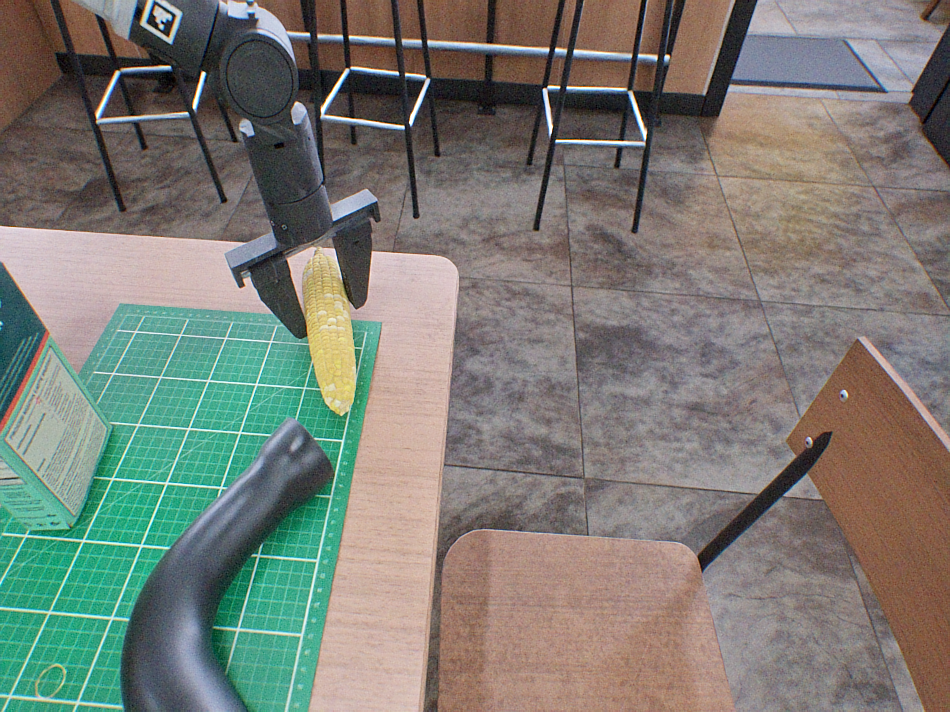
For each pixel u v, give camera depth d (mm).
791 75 2615
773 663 1120
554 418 1459
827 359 1599
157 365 562
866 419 530
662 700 669
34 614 418
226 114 2120
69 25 2361
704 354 1601
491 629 712
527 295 1728
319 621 420
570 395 1504
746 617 1172
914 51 2817
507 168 2135
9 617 417
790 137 2309
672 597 741
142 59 2428
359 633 419
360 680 400
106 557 445
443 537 1261
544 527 1280
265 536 432
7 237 677
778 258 1856
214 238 1856
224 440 512
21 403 399
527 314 1680
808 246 1896
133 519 465
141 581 435
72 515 454
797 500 1334
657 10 2139
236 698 354
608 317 1680
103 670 397
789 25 2978
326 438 516
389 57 2338
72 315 603
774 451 1414
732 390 1526
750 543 1268
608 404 1489
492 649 698
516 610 727
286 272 514
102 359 565
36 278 636
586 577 754
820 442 585
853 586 1215
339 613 427
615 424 1452
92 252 664
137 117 1762
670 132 2314
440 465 505
